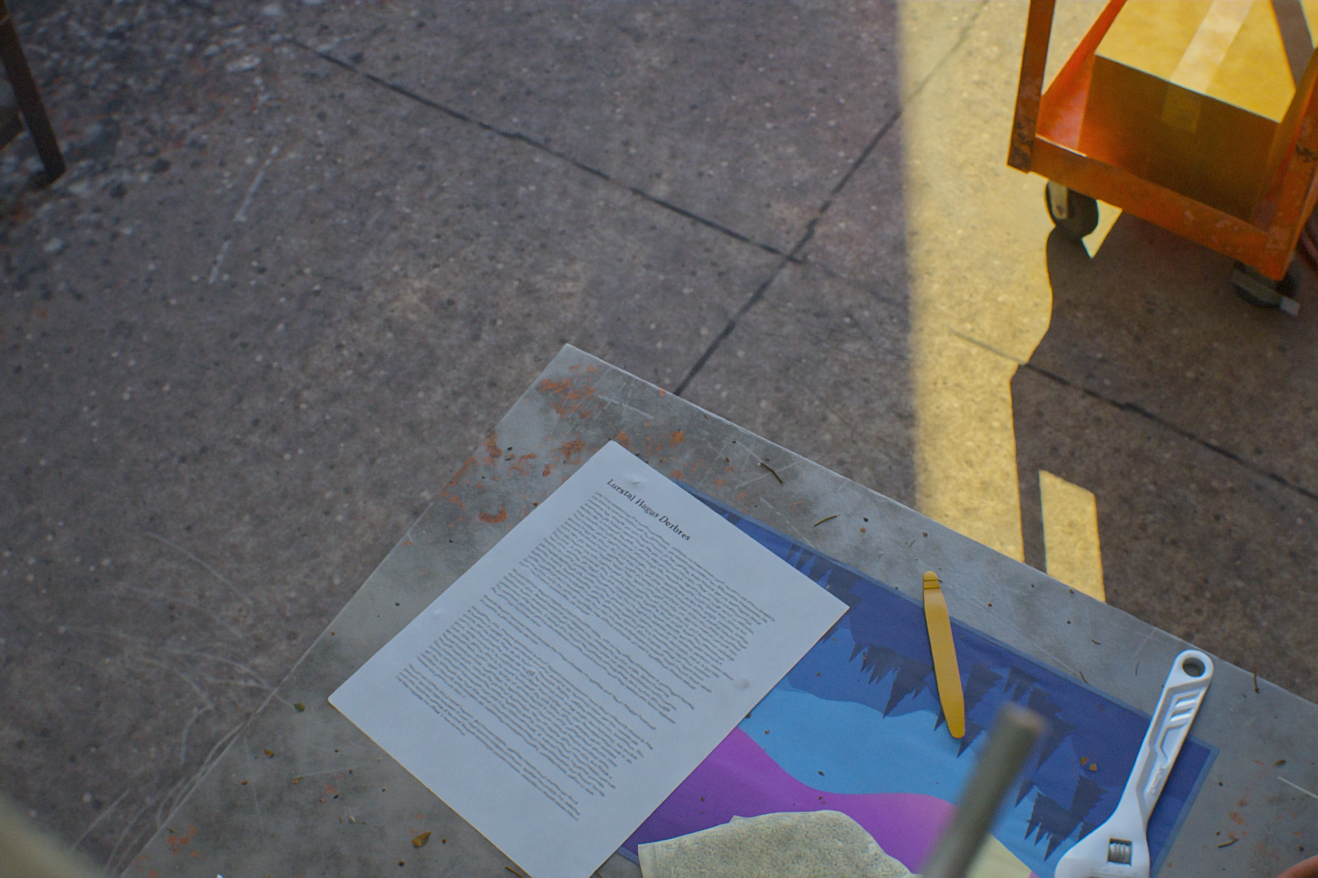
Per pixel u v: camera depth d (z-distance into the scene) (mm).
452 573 1228
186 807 1124
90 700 2144
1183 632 2157
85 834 2033
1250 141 2263
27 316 2530
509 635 1195
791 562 1224
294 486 2333
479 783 1129
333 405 2412
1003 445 2338
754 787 1123
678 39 2841
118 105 2797
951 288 2505
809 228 2581
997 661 1172
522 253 2569
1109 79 2318
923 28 2842
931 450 2337
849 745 1139
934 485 2303
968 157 2662
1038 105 2346
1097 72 2321
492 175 2667
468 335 2480
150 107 2791
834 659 1177
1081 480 2300
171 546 2280
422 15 2899
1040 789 1114
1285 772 1113
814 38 2833
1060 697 1154
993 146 2675
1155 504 2273
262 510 2311
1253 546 2229
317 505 2313
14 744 2107
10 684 2159
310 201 2648
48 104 2808
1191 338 2438
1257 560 2216
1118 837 1078
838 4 2883
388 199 2645
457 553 1238
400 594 1219
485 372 2439
